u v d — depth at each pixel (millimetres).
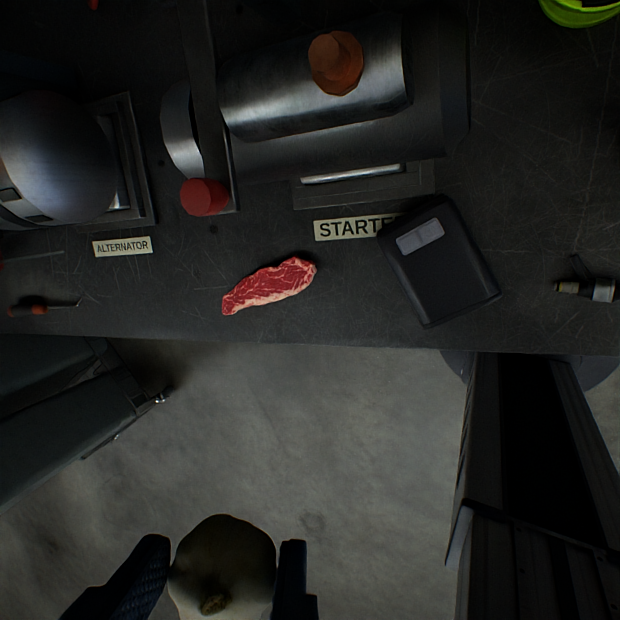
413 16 265
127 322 617
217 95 288
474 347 426
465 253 381
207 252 525
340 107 251
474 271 382
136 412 1556
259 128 277
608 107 333
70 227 610
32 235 648
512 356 994
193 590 170
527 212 375
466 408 870
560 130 349
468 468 594
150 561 169
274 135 285
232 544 179
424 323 416
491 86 360
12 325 734
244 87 262
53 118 418
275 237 482
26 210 426
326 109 254
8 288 710
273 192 467
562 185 359
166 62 476
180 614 178
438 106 268
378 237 412
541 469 606
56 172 420
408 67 245
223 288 531
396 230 400
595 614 410
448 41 257
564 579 440
